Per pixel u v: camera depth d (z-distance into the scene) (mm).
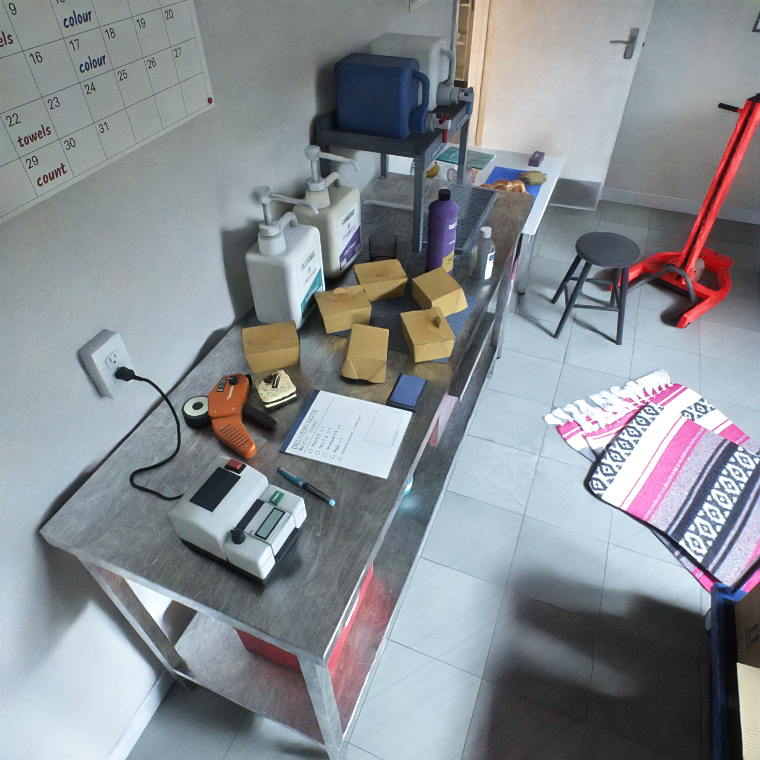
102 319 1065
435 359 1362
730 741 1400
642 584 1874
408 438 1185
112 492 1096
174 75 1070
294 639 887
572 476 2198
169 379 1301
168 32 1030
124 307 1110
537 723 1582
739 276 3187
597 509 2088
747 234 3524
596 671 1679
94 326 1052
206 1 1102
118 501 1081
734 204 3598
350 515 1050
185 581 960
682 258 2931
